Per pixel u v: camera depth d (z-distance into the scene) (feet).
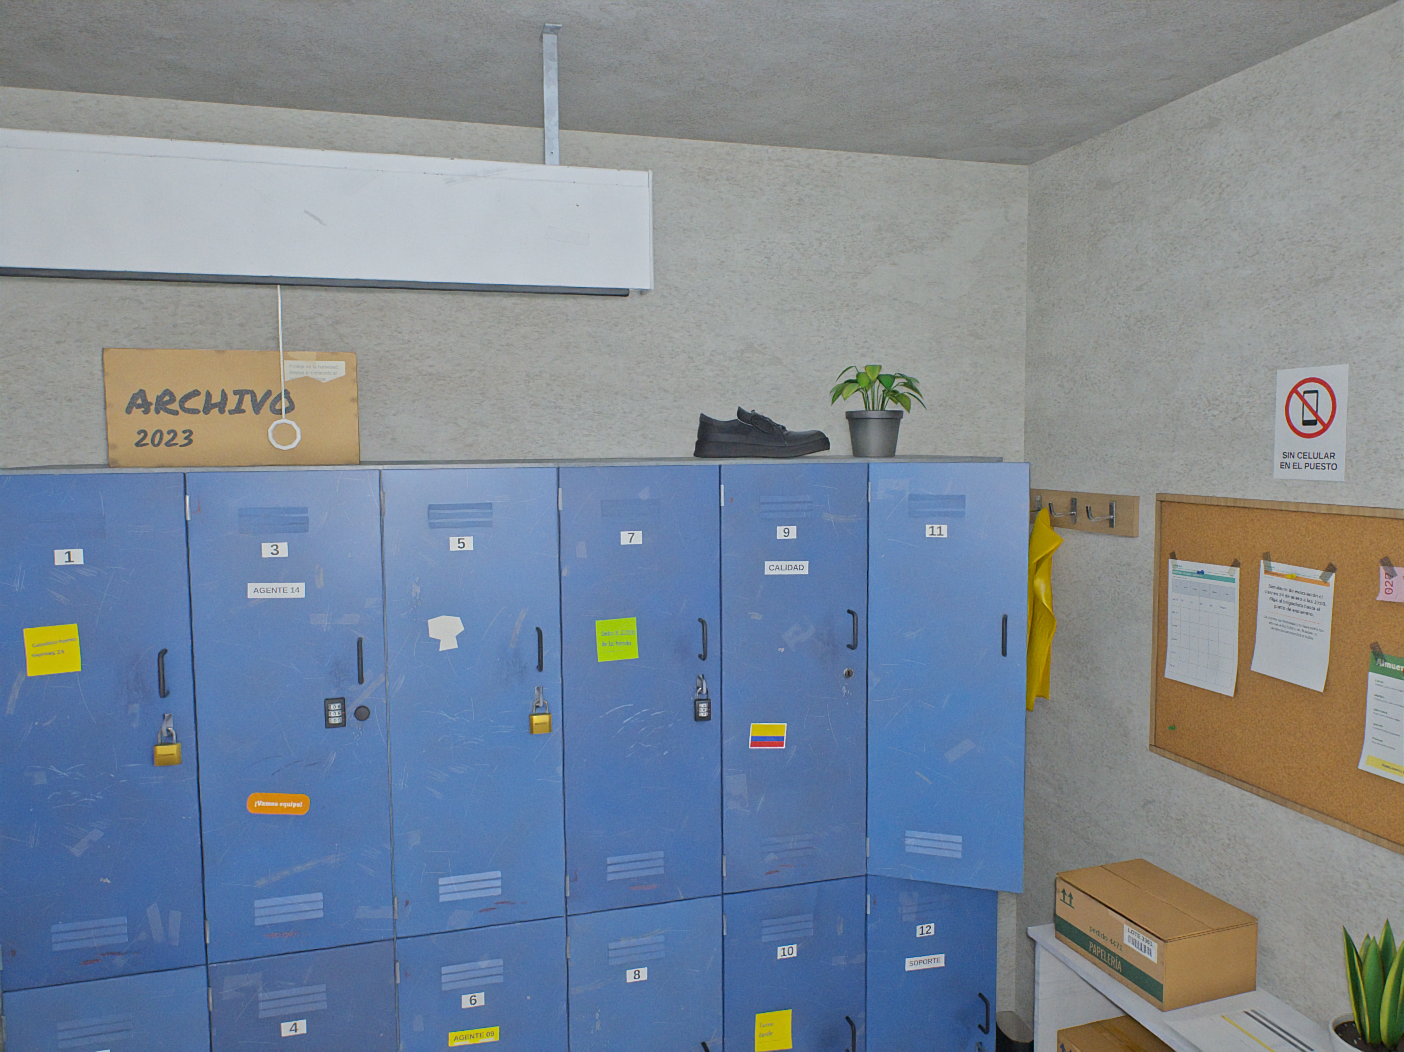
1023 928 8.984
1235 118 6.465
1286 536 6.134
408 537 5.912
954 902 7.104
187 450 5.796
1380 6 5.459
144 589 5.547
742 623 6.521
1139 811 7.504
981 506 6.484
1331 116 5.803
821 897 6.815
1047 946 6.968
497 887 6.203
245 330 7.012
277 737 5.791
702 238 7.858
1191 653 6.902
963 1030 7.198
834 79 6.503
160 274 5.156
